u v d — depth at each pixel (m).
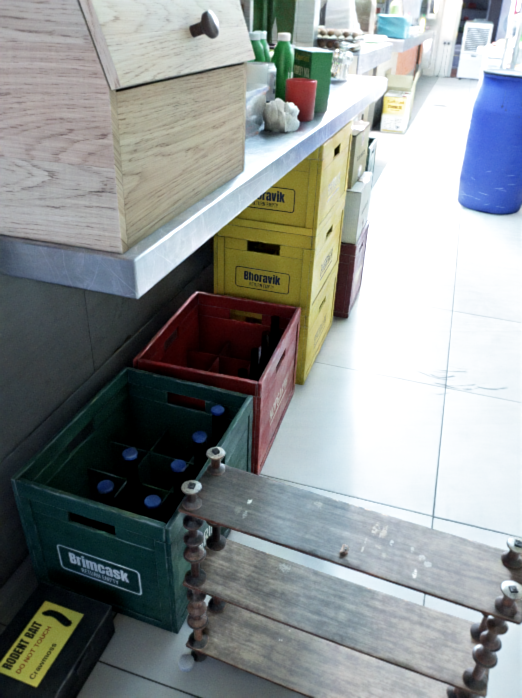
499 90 3.296
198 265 1.954
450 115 7.035
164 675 1.075
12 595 1.204
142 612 1.147
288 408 1.808
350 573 1.290
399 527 0.879
